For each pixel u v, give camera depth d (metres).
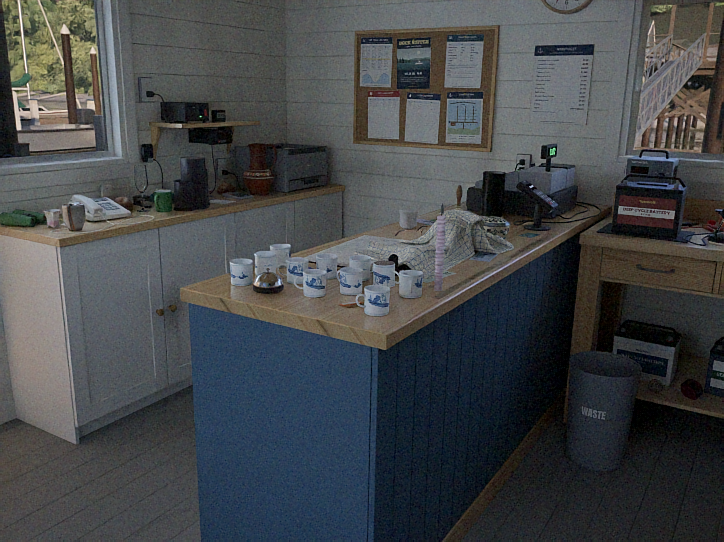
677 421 3.148
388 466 1.713
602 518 2.412
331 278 1.974
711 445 2.934
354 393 1.635
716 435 3.022
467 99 3.709
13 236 2.748
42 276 2.716
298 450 1.776
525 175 3.025
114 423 3.036
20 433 2.934
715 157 3.171
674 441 2.964
